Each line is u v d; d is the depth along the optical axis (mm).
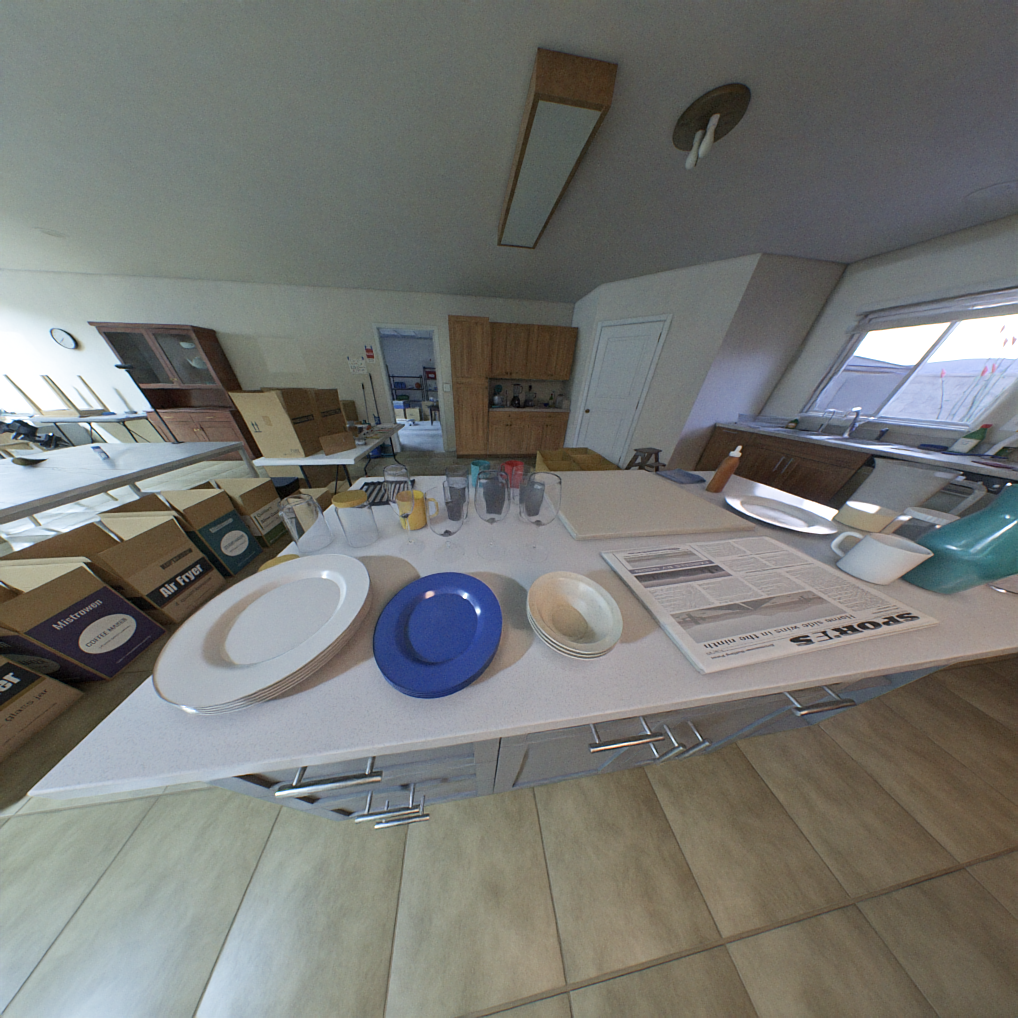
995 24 759
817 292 2338
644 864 680
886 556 479
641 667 343
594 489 889
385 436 2503
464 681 290
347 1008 511
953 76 891
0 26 823
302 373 3704
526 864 677
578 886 648
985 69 867
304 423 1765
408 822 557
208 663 297
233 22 816
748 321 2412
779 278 2239
